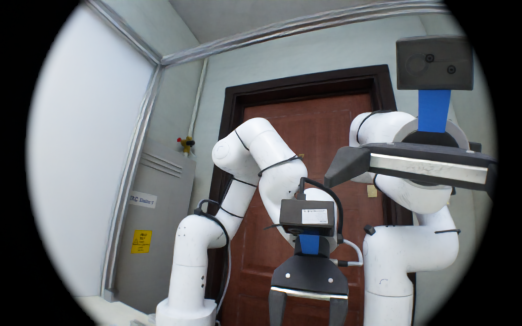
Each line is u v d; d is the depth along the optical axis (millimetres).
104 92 671
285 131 1427
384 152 158
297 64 1427
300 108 1449
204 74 1654
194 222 454
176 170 1084
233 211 558
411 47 161
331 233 251
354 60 1289
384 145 159
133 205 830
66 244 521
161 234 964
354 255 1047
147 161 913
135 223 832
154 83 841
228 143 476
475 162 117
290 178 385
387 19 1314
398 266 291
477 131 786
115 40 704
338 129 1307
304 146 1344
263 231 1245
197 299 410
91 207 613
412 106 1072
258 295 1126
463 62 139
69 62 550
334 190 1191
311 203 252
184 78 1513
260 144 434
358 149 154
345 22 629
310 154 1312
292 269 286
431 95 168
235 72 1599
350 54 1314
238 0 1329
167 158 1032
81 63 589
